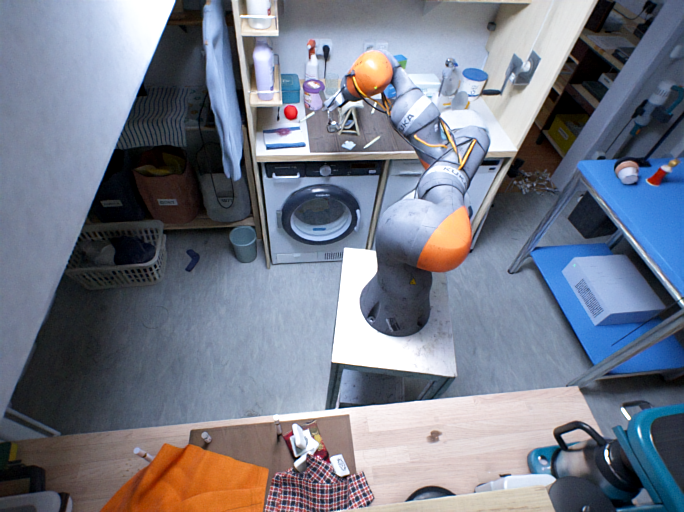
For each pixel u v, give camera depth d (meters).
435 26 1.974
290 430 0.978
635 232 1.562
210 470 0.901
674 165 1.650
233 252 2.473
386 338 1.185
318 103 1.922
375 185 1.975
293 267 2.426
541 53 1.638
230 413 1.846
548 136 3.302
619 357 1.685
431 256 0.907
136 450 0.805
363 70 1.164
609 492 0.784
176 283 2.297
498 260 2.568
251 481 0.896
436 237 0.892
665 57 2.255
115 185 2.118
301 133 1.788
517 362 2.106
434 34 2.005
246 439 0.958
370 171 1.886
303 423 0.990
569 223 2.841
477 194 2.113
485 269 2.512
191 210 2.349
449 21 1.962
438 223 0.900
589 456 0.819
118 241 2.168
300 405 1.890
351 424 0.997
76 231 0.227
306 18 1.877
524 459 0.969
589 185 1.807
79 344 2.019
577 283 2.117
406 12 1.906
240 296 2.266
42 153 0.226
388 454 0.957
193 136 2.321
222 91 1.336
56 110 0.246
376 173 1.906
